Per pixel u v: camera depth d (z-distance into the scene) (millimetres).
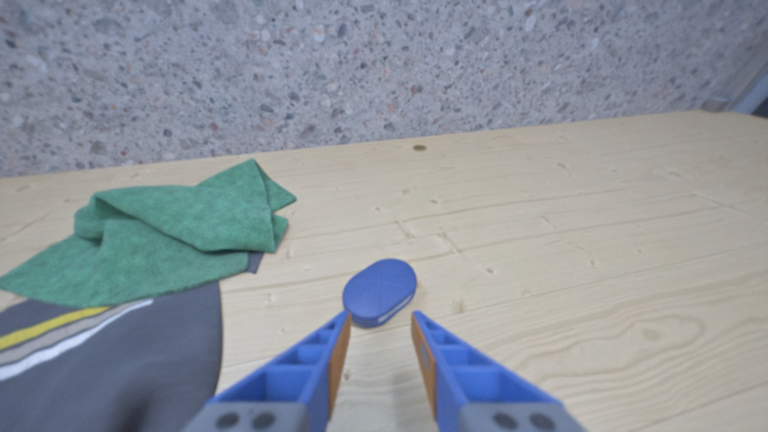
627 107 551
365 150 439
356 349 183
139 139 381
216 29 323
